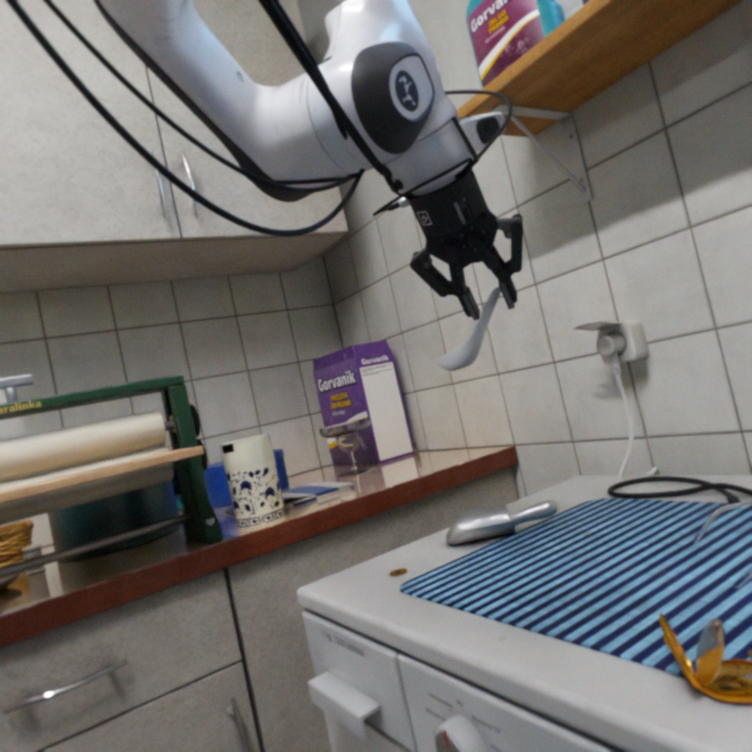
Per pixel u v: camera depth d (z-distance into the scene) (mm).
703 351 862
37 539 1267
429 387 1420
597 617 471
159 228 1182
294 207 1350
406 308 1446
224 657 872
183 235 1205
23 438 821
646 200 897
